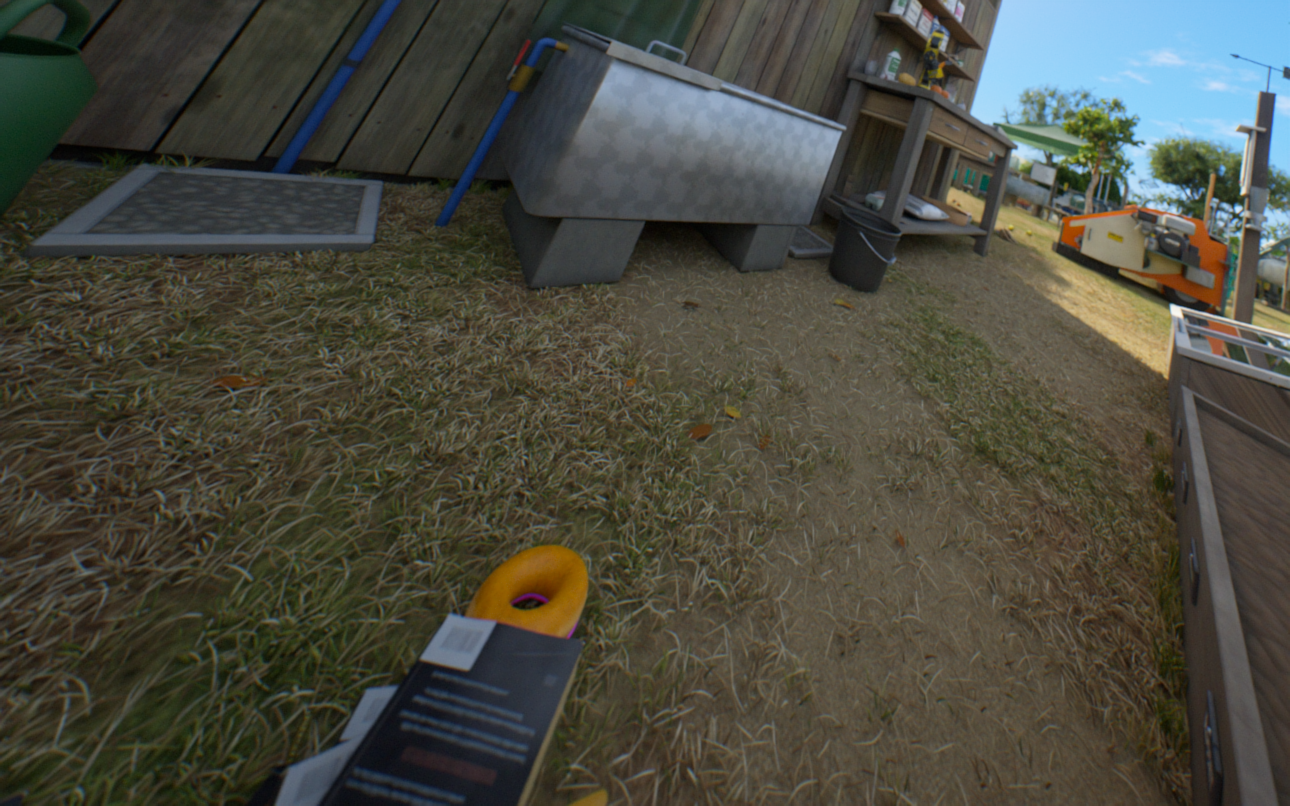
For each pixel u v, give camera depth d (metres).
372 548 0.411
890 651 0.475
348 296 0.691
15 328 0.475
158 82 0.801
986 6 3.902
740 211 1.254
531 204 0.850
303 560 0.382
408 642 0.362
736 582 0.493
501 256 0.930
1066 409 1.196
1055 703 0.489
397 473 0.470
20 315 0.487
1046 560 0.665
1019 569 0.643
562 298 0.880
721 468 0.629
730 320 1.025
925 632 0.513
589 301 0.881
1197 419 0.992
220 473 0.420
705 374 0.812
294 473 0.436
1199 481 0.726
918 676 0.459
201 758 0.283
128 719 0.287
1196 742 0.459
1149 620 0.628
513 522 0.466
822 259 1.691
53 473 0.381
